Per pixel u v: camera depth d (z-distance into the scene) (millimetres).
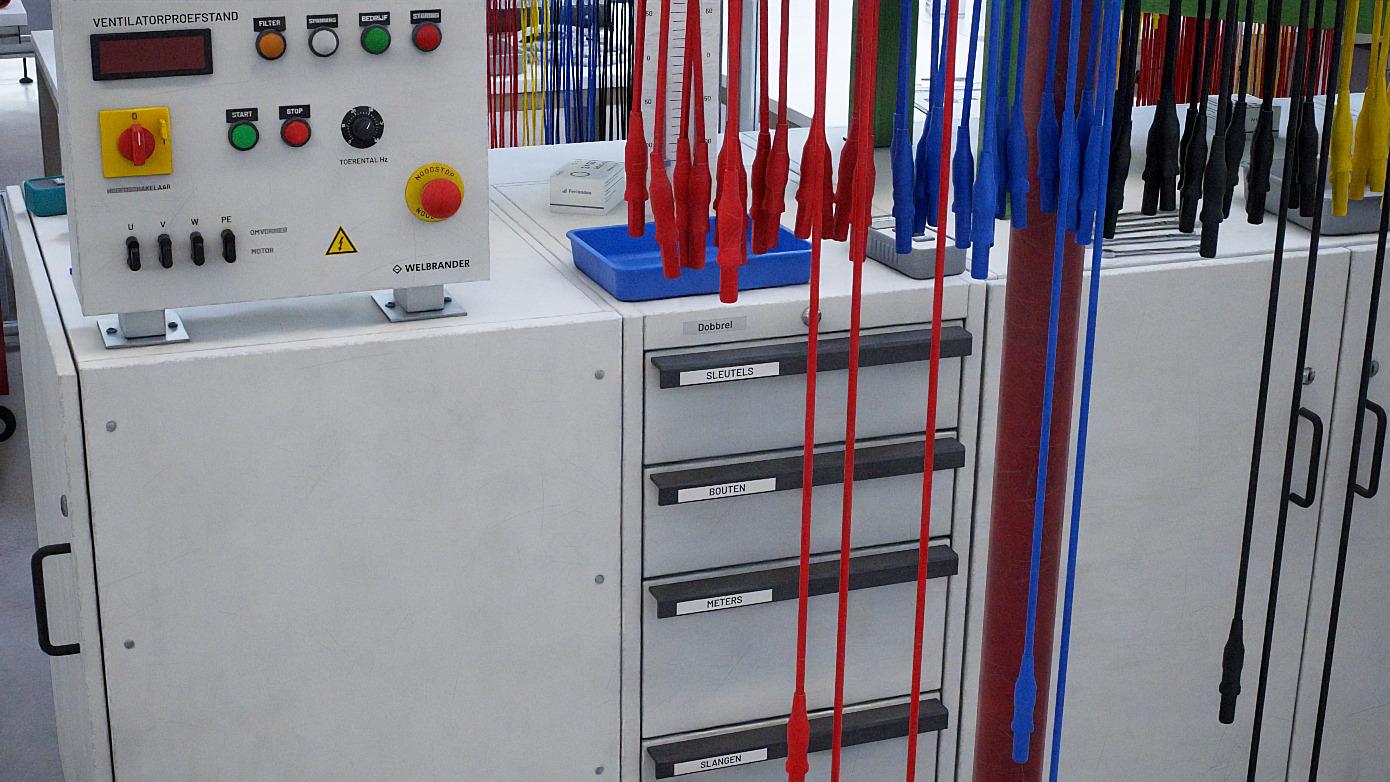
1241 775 2675
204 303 2040
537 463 2183
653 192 912
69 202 2025
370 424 2103
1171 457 2473
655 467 2238
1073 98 928
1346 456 2569
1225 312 2435
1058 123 1023
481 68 2064
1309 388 2515
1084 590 2489
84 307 2000
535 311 2175
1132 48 979
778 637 2359
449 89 2060
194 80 1969
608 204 2557
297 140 2013
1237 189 2729
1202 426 2475
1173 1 990
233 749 2162
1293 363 2494
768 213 945
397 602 2176
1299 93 971
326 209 2054
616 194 2589
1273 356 2480
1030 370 1066
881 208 2601
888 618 2404
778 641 2361
